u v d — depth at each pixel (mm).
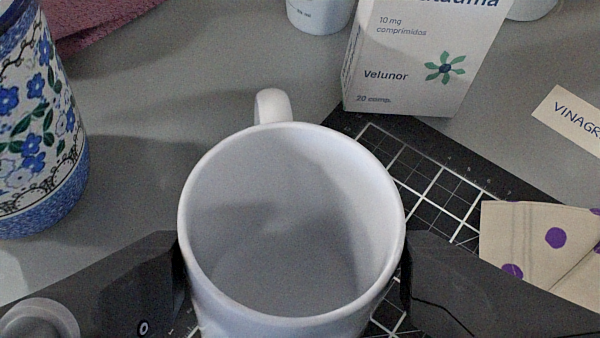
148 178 303
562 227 282
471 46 288
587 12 397
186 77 344
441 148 320
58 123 232
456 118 337
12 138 209
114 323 150
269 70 351
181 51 355
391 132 324
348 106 323
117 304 151
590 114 344
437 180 308
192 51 356
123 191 297
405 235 185
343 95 329
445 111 329
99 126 320
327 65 356
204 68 349
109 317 148
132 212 291
